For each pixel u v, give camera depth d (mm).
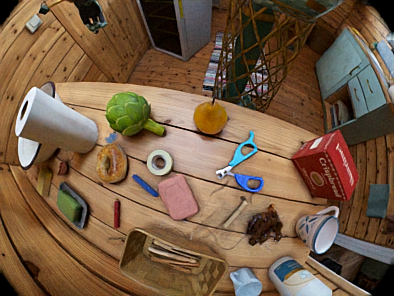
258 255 251
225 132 311
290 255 241
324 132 1015
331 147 169
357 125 590
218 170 296
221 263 203
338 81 727
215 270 207
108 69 880
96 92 355
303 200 270
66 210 246
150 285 178
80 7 113
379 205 308
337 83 747
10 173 221
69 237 232
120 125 238
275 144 300
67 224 278
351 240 483
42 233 165
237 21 1358
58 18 242
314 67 1179
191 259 230
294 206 269
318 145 212
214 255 199
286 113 1065
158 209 285
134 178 287
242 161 297
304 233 202
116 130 254
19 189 219
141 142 315
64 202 250
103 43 698
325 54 851
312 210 261
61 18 261
